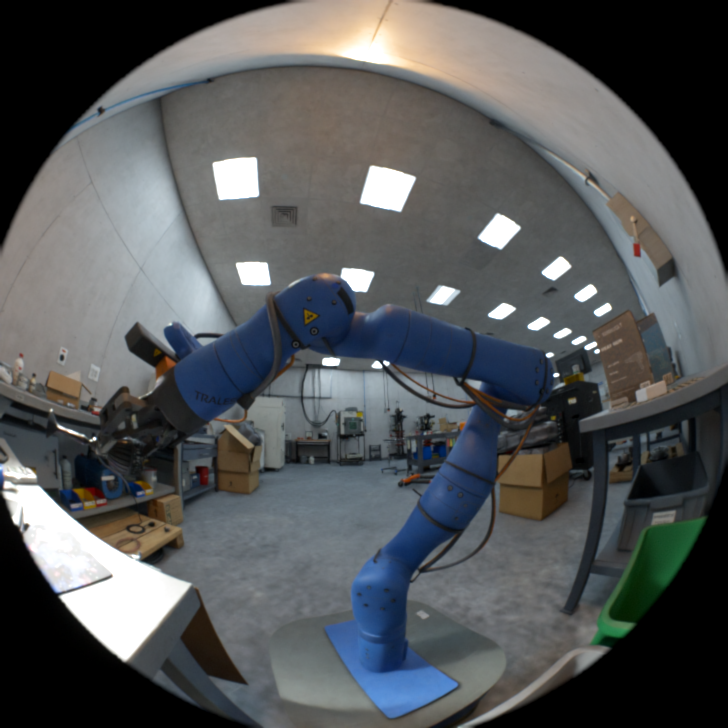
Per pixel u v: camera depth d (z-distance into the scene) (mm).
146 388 1703
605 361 536
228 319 4286
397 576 225
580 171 413
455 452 282
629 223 252
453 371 241
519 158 1170
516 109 301
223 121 810
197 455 1849
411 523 277
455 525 228
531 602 311
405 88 711
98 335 913
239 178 1584
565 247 2213
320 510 2085
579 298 3396
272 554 1016
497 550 858
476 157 1361
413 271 3416
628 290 2403
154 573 91
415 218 2377
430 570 255
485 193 1810
